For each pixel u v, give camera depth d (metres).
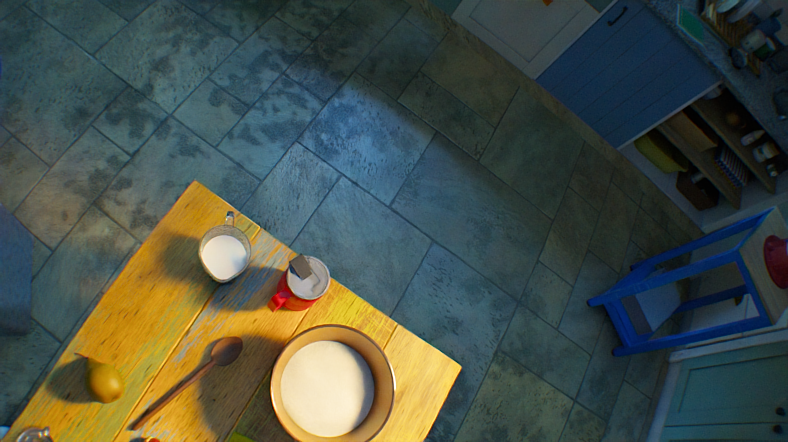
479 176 2.328
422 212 2.165
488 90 2.521
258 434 0.975
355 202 2.073
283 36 2.206
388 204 2.122
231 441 0.944
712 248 2.569
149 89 1.910
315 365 0.999
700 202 2.633
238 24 2.146
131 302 0.967
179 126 1.910
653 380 2.334
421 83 2.384
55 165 1.684
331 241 1.986
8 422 1.369
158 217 1.777
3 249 1.280
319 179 2.049
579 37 2.179
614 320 2.200
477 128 2.415
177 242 1.039
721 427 1.818
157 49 1.974
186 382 0.946
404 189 2.169
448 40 2.539
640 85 2.183
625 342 2.184
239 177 1.935
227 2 2.164
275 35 2.193
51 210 1.634
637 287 2.016
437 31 2.534
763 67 2.058
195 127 1.933
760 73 1.945
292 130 2.076
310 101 2.147
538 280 2.265
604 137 2.552
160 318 0.979
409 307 2.011
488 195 2.313
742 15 1.828
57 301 1.553
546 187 2.452
